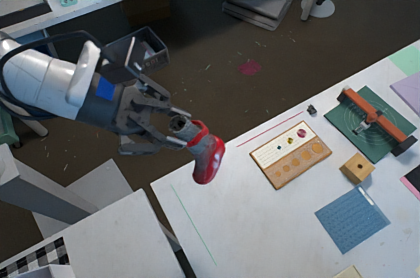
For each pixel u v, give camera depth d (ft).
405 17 7.744
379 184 2.349
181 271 2.031
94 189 5.320
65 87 1.114
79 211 4.196
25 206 3.243
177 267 2.043
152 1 7.090
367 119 2.388
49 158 5.668
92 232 2.158
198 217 2.217
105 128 1.278
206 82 6.612
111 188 5.331
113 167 5.537
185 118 1.461
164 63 6.744
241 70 6.792
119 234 2.152
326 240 2.134
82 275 2.014
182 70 6.787
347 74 6.747
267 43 7.233
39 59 1.093
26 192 3.067
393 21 7.663
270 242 2.127
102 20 7.646
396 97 2.783
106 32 7.419
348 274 1.841
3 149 2.830
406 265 2.050
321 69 6.819
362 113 2.663
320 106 2.728
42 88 1.086
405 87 2.800
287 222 2.199
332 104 2.739
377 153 2.462
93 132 5.961
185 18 7.684
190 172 2.398
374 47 7.185
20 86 1.058
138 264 2.051
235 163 2.439
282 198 2.291
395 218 2.213
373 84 2.861
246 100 6.367
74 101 1.013
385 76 2.912
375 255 2.083
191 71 6.773
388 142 2.514
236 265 2.050
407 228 2.176
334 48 7.160
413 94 2.759
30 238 4.926
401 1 8.076
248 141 2.542
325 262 2.060
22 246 4.862
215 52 7.074
